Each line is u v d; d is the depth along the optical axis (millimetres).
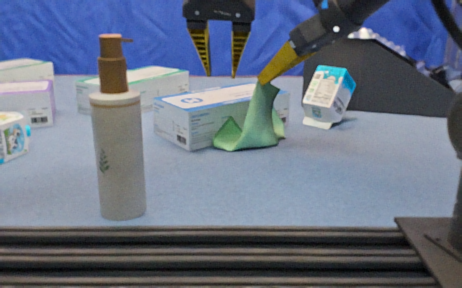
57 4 1279
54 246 456
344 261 412
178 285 382
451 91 985
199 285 382
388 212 542
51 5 1281
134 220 520
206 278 385
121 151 492
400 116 939
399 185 615
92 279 384
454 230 413
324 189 601
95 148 501
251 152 733
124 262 411
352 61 946
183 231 458
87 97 924
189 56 1328
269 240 454
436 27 1304
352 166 678
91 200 568
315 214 535
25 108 838
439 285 375
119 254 422
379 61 930
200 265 412
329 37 648
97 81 932
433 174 652
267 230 464
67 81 1262
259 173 650
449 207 555
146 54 1320
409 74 921
